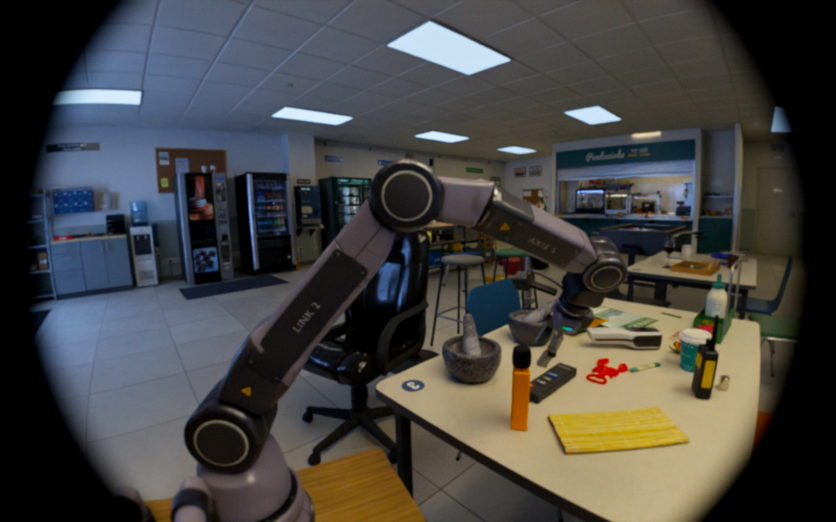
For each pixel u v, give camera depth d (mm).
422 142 8046
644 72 3561
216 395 389
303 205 6628
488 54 3239
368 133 6905
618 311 1317
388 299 1807
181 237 5257
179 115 4798
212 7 2185
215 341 2977
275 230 6193
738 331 1033
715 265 1996
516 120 6050
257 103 4581
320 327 380
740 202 5860
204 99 4204
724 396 678
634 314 1270
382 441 1562
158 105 4220
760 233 6974
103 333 3076
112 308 3954
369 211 372
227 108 4695
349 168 7950
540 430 638
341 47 3048
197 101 4253
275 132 6466
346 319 1995
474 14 2522
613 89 4217
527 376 622
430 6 2405
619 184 9132
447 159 10118
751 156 6915
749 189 7052
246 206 5798
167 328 3289
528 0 2303
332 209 7047
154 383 2178
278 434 1711
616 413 658
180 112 4655
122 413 1787
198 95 4033
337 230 7040
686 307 3556
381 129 6575
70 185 4553
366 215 372
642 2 2184
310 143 6869
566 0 2272
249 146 6427
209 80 3596
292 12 2389
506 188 12163
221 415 362
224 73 3431
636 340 958
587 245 418
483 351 899
